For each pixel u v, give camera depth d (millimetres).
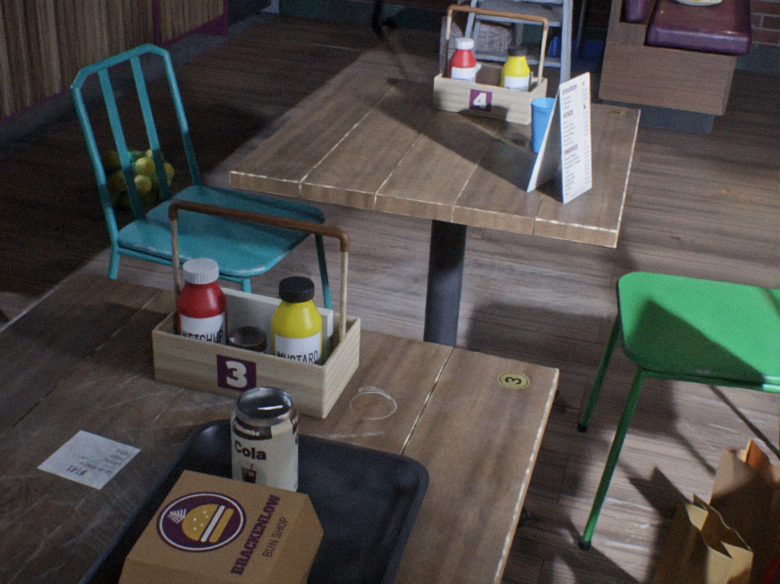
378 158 1911
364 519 1002
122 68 4689
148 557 801
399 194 1758
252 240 2254
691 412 2512
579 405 2518
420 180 1820
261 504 863
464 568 951
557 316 2920
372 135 2025
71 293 1392
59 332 1299
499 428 1153
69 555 944
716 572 1632
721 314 2041
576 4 5590
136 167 3422
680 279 2173
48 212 3411
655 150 4230
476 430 1148
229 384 1174
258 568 795
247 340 1161
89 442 1097
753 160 4172
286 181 1796
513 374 1256
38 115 4131
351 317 1227
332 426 1143
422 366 1264
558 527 2112
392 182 1806
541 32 5702
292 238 2273
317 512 1009
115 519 990
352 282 3054
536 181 1801
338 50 5440
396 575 939
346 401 1188
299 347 1132
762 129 4542
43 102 4123
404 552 967
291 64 5156
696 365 1861
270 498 870
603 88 4486
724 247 3394
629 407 1917
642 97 4449
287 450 975
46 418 1133
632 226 3517
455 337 2236
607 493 2218
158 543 815
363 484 1050
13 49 3846
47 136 4066
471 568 951
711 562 1632
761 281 3179
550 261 3241
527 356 2716
